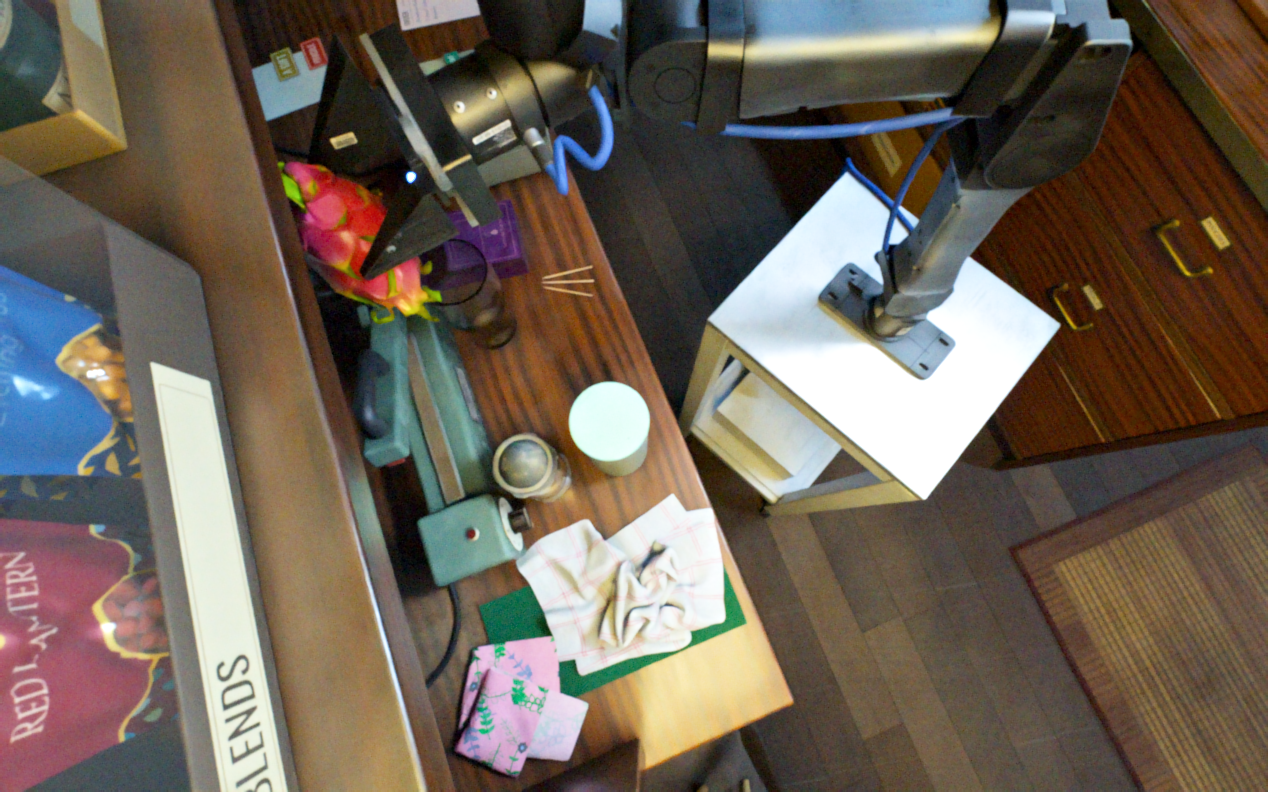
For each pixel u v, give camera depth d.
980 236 0.467
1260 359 0.864
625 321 0.711
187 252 0.226
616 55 0.293
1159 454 1.588
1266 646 1.465
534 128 0.331
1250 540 1.529
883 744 1.409
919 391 0.701
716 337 0.750
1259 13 0.793
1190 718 1.423
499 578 0.637
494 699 0.586
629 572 0.600
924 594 1.495
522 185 0.757
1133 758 1.401
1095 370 1.150
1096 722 1.424
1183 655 1.458
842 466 1.574
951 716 1.425
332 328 0.706
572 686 0.607
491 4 0.268
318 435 0.208
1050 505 1.553
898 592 1.495
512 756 0.577
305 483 0.204
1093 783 1.392
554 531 0.649
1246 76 0.782
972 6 0.284
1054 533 1.530
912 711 1.427
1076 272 1.108
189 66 0.247
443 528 0.560
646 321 1.673
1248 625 1.477
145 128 0.239
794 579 1.501
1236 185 0.811
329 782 0.182
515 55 0.319
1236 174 0.806
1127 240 0.990
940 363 0.699
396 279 0.382
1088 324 1.122
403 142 0.292
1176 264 0.896
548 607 0.625
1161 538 1.528
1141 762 1.399
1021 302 0.730
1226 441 1.599
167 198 0.231
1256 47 0.794
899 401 0.698
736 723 0.603
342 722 0.186
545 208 0.749
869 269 0.740
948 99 0.327
